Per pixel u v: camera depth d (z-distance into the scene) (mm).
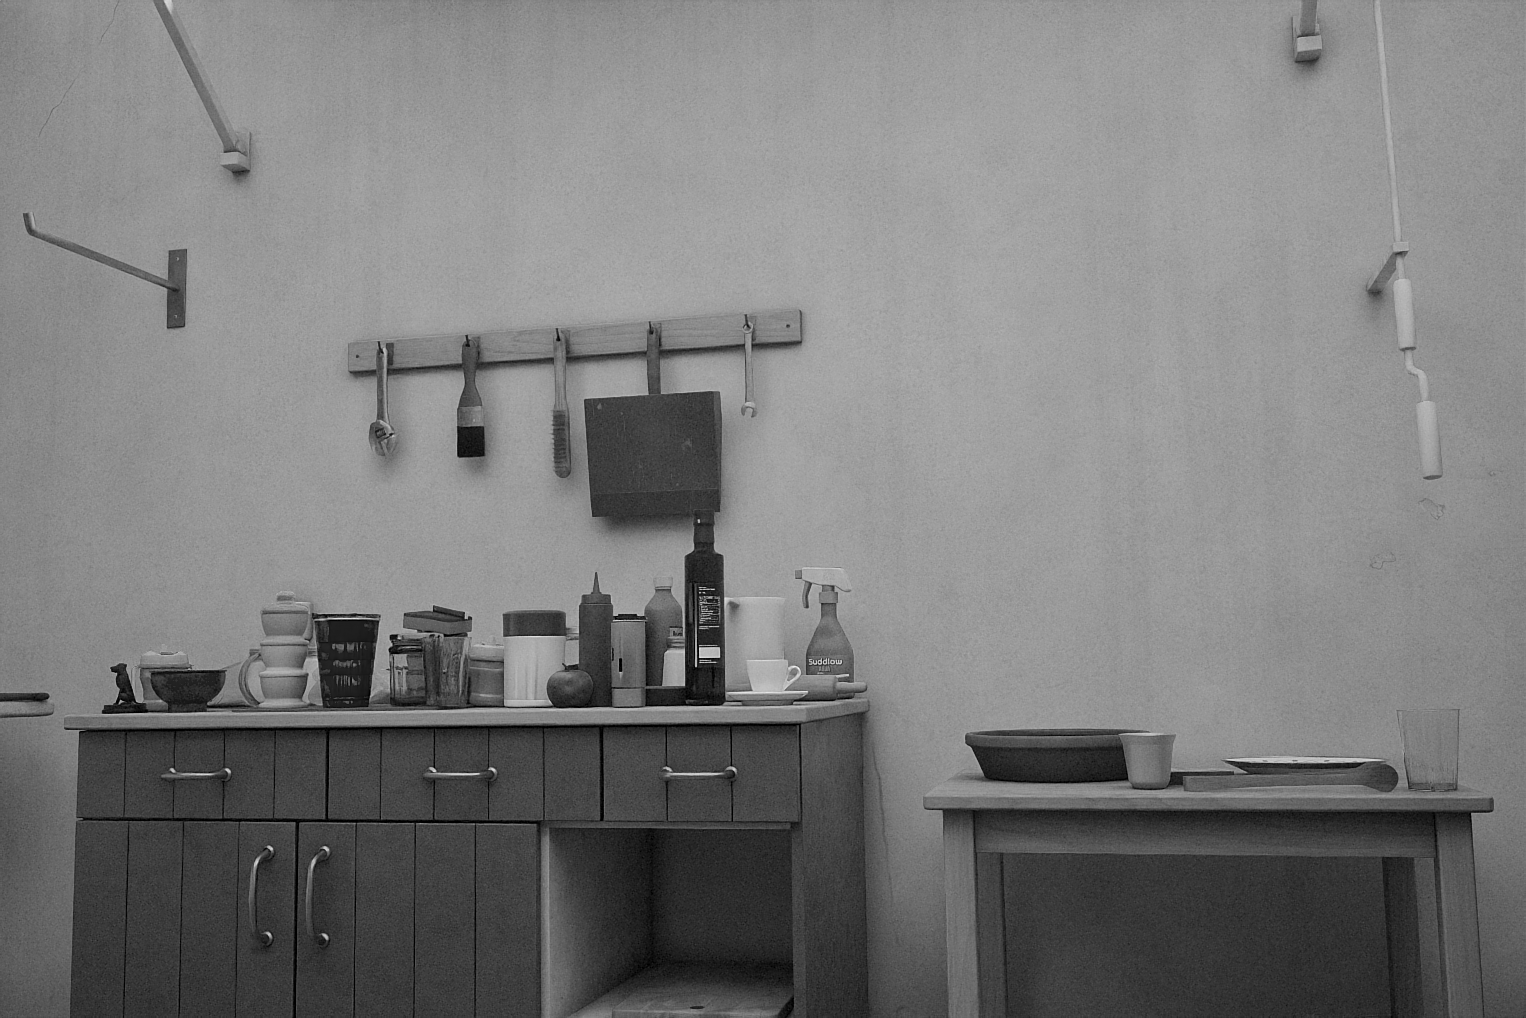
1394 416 2490
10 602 3075
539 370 2854
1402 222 2517
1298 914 2447
